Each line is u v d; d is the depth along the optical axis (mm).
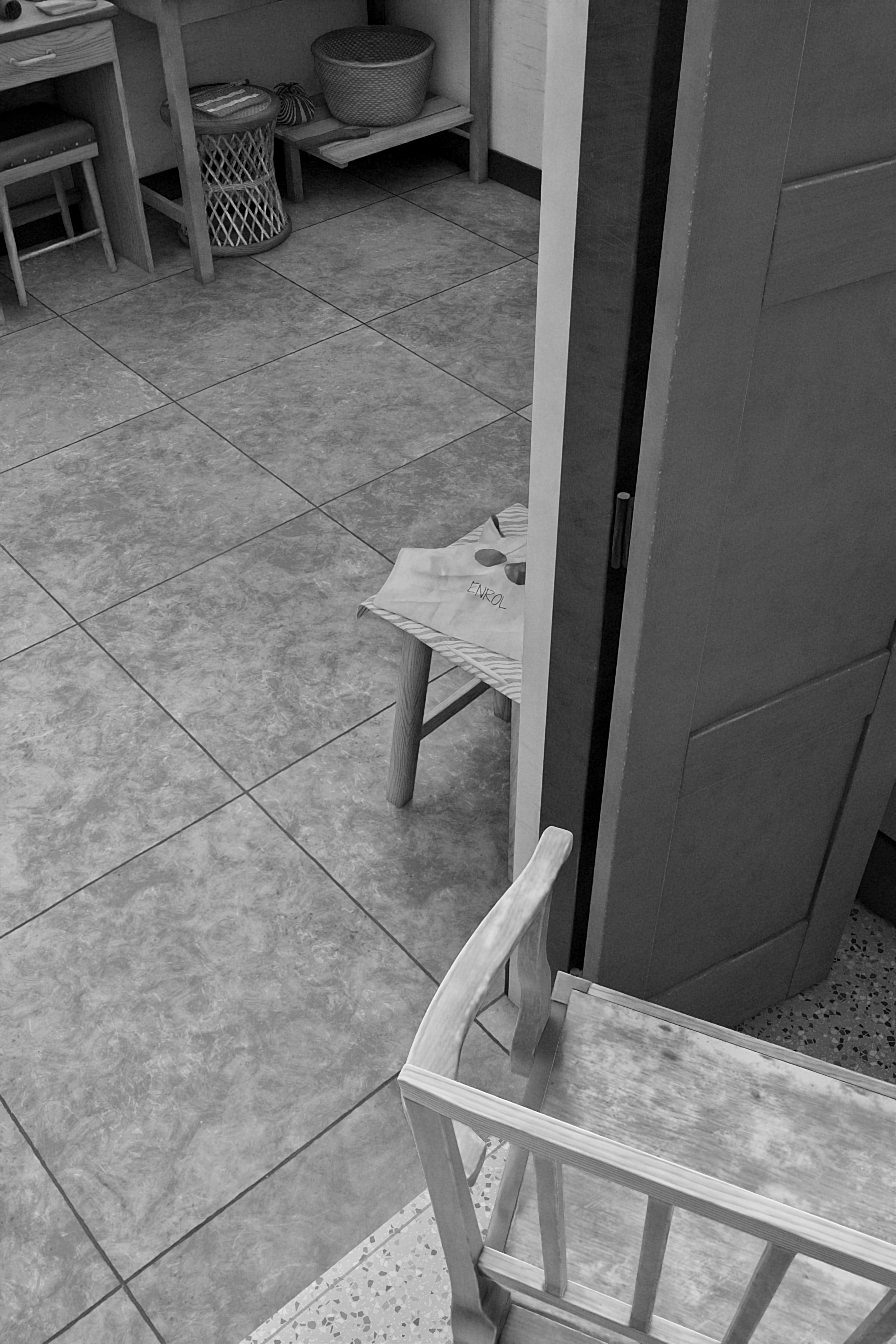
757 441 1154
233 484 3007
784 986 1941
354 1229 1732
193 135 3474
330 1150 1815
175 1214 1749
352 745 2390
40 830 2248
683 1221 1287
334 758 2367
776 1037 1938
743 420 1127
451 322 3565
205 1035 1951
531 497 1349
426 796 2297
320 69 3959
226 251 3853
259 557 2805
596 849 1488
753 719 1425
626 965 1637
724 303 1018
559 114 1071
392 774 2242
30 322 3594
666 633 1247
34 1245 1719
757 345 1078
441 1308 1656
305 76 4281
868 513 1307
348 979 2021
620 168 994
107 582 2748
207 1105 1867
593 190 1026
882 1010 1969
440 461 3068
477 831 2237
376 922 2100
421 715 2149
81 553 2822
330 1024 1963
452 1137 966
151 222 4065
